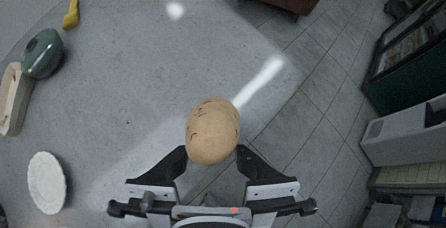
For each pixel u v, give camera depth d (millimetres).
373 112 1268
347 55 1415
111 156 272
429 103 573
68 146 267
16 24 278
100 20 350
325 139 1153
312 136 1151
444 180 355
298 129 1157
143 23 352
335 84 1295
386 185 852
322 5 1605
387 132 892
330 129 1178
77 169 258
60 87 296
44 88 292
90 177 257
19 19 278
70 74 306
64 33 335
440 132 420
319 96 1245
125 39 337
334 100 1250
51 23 345
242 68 336
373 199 1038
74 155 264
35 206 218
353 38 1512
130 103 301
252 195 119
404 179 712
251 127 306
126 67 319
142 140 285
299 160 1098
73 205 237
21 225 192
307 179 1065
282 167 1078
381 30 1707
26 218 202
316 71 1307
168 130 294
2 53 283
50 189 224
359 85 1330
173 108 304
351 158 1128
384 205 794
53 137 267
